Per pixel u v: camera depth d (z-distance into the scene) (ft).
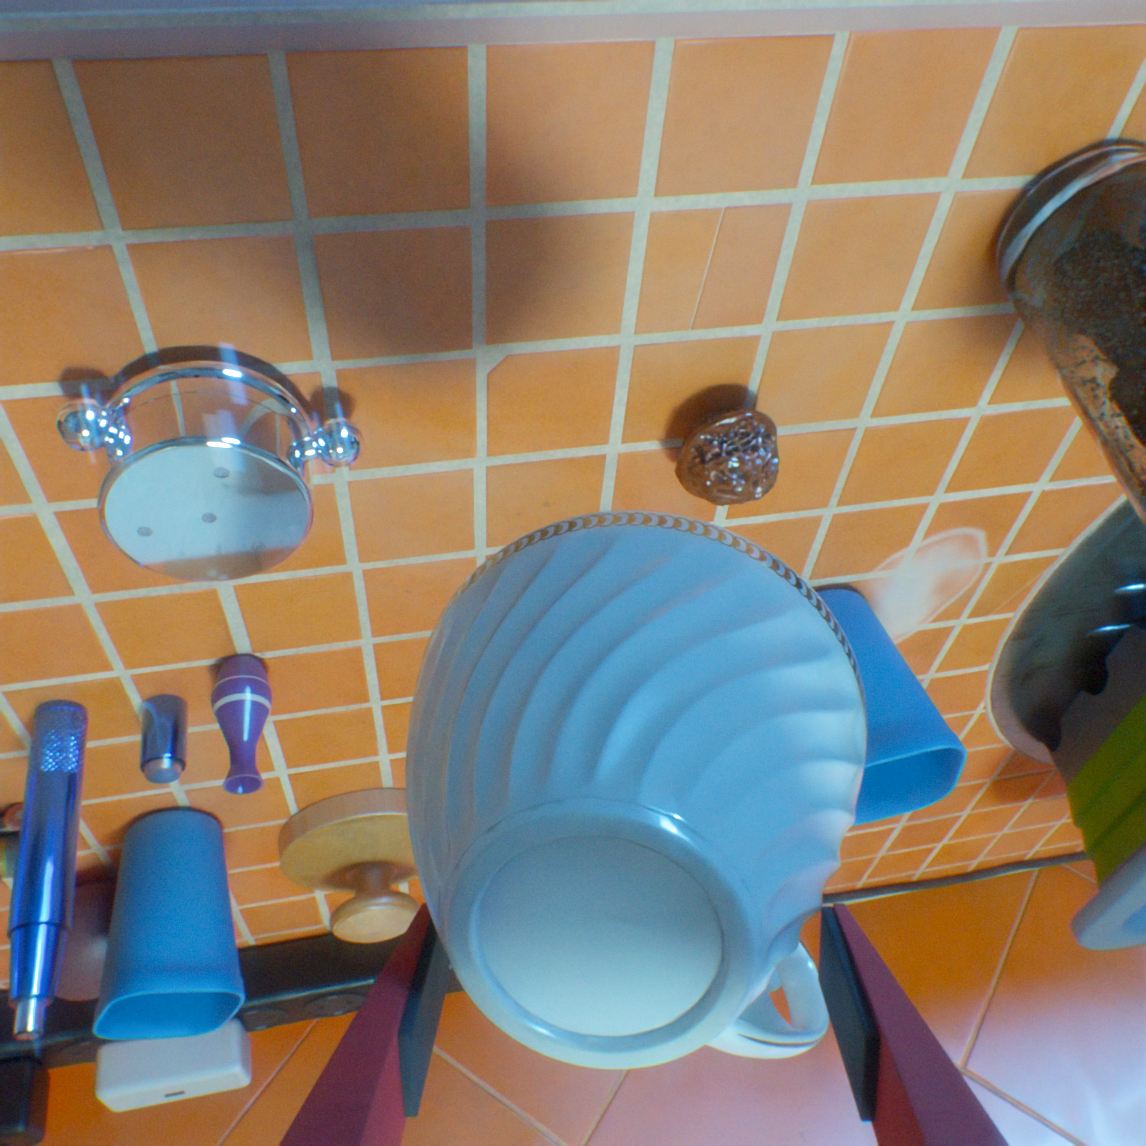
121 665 1.484
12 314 1.028
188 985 1.600
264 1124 2.493
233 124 0.929
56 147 0.914
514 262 1.100
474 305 1.134
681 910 0.467
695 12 0.939
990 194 1.157
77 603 1.367
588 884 0.469
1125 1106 2.631
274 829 1.939
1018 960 2.852
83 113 0.899
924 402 1.399
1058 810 2.713
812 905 0.517
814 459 1.441
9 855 1.651
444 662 0.587
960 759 1.522
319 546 1.375
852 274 1.204
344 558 1.403
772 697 0.524
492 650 0.546
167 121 0.916
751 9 0.947
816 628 0.595
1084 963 2.857
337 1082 0.447
